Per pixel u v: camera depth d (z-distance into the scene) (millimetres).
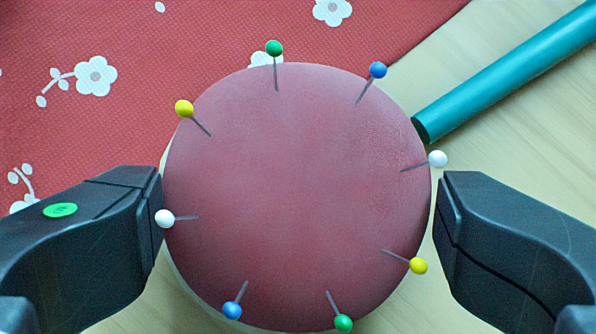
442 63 190
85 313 117
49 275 107
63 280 111
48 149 176
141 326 171
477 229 117
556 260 105
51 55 181
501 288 117
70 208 115
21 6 182
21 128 177
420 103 188
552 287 107
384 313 176
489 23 194
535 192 186
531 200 123
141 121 180
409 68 189
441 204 135
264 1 189
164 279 173
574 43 184
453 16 193
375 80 188
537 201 123
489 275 118
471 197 124
